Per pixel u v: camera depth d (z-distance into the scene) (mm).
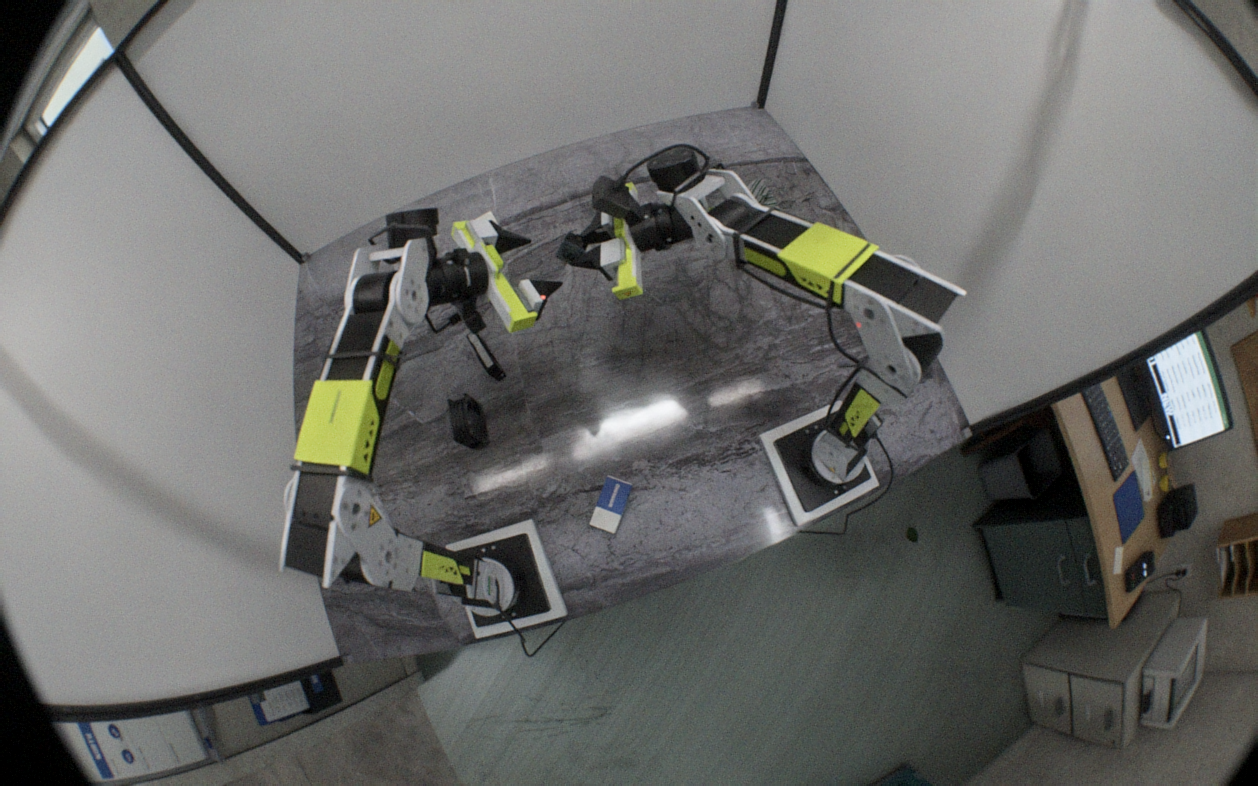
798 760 1172
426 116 749
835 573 1446
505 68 728
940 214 656
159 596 241
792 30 781
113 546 188
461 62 669
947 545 1462
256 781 835
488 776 1126
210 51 304
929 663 1287
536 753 1185
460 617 634
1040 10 259
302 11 380
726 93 1003
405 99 684
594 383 785
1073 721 783
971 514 1502
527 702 1267
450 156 881
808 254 378
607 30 727
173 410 391
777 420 762
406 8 500
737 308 839
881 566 1448
